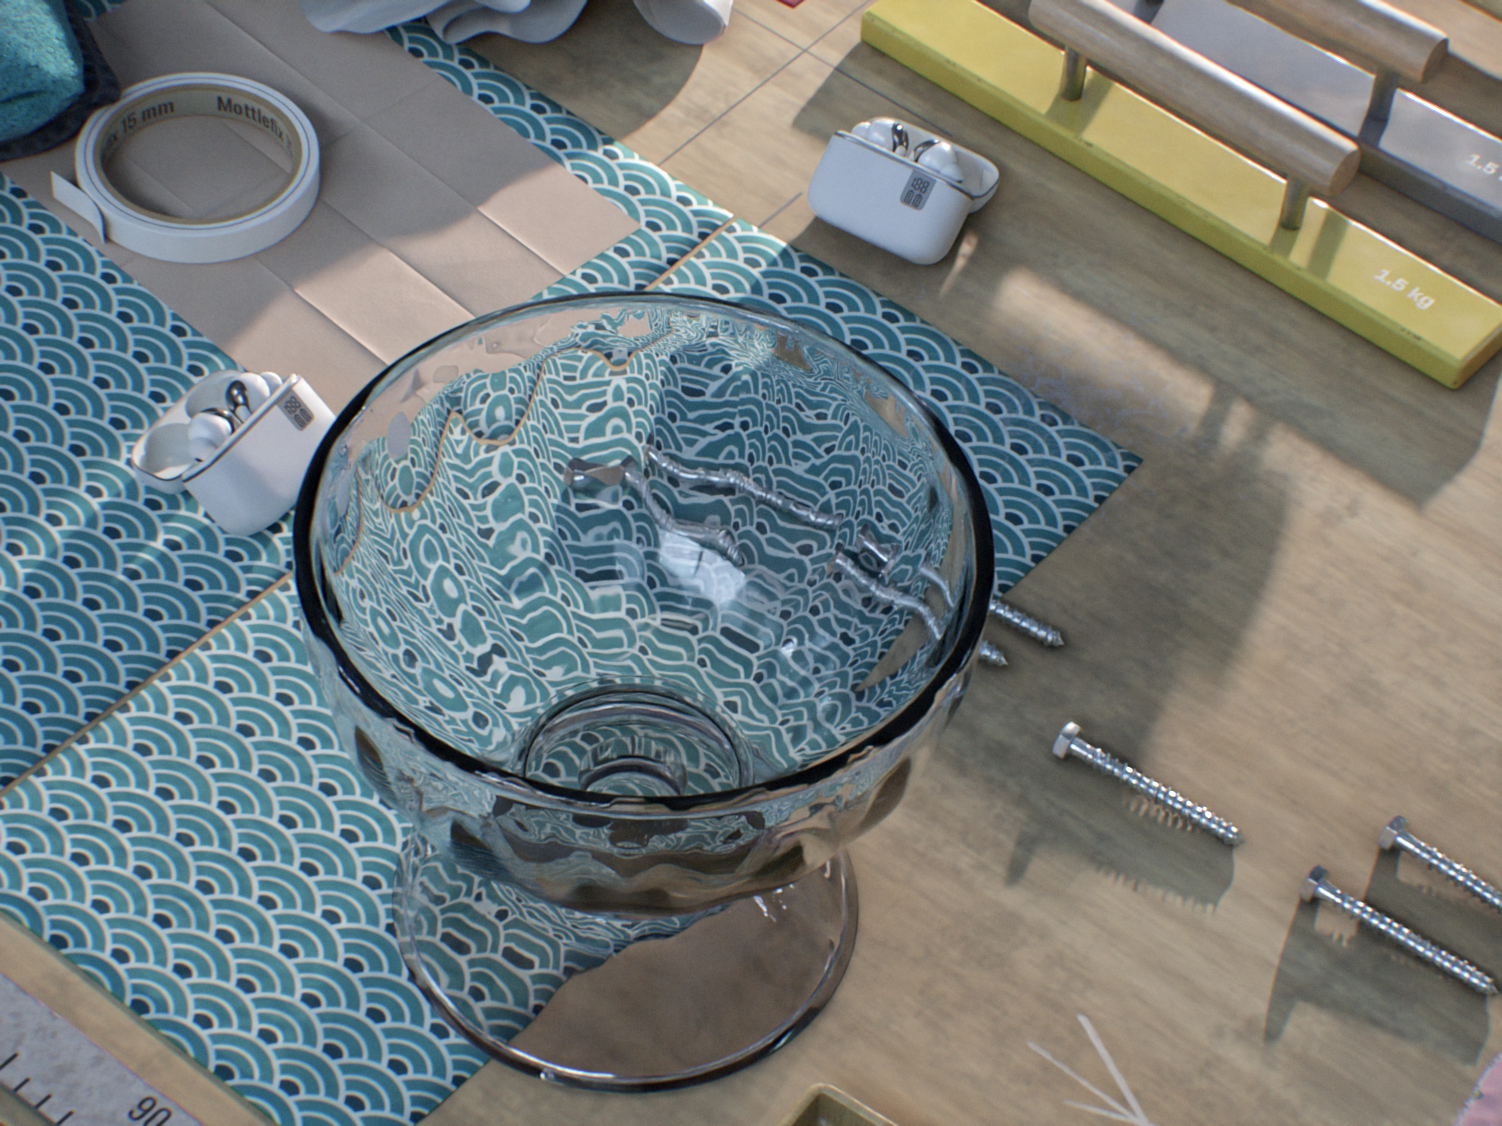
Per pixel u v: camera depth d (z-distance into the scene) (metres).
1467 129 1.758
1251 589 1.605
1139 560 1.612
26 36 1.683
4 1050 1.435
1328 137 1.675
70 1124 1.417
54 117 1.708
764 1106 1.438
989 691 1.565
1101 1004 1.474
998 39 1.780
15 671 1.545
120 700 1.540
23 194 1.709
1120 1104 1.446
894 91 1.779
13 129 1.688
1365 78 1.776
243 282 1.683
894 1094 1.444
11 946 1.465
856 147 1.701
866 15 1.787
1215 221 1.715
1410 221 1.743
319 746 1.530
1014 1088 1.448
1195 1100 1.449
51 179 1.715
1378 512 1.635
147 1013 1.449
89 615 1.565
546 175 1.733
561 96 1.766
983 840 1.518
